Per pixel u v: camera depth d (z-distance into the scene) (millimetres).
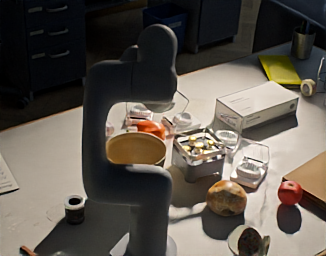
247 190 1557
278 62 2160
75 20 3478
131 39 4409
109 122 1737
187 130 1788
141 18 4760
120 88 1106
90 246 1358
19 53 3496
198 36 4156
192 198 1519
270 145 1741
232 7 4216
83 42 3585
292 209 1499
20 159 1630
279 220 1462
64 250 1344
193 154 1535
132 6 4900
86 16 4675
